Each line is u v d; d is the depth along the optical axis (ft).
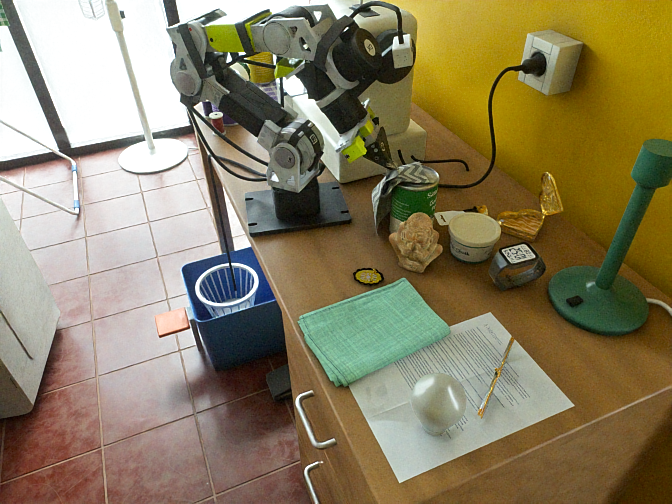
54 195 7.812
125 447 4.627
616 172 2.744
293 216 2.957
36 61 7.742
